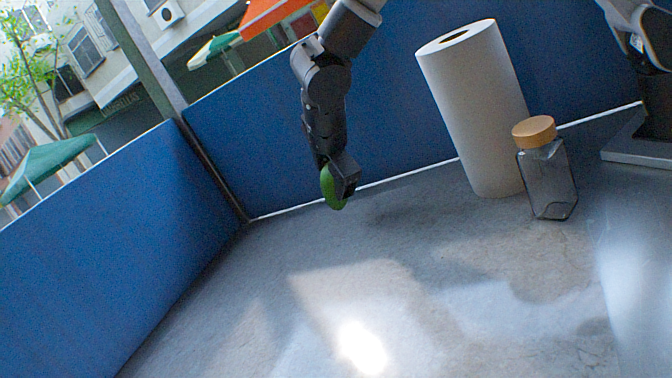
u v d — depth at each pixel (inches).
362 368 15.63
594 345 11.16
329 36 17.41
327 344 17.97
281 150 33.14
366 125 29.29
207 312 26.47
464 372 13.06
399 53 25.68
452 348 14.28
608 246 14.38
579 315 12.46
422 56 19.34
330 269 23.73
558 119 24.16
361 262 22.74
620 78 21.39
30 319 20.69
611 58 21.03
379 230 24.92
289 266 26.63
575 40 21.36
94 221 26.24
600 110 22.83
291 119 31.22
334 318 19.44
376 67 26.72
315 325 19.67
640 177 16.51
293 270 25.87
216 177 37.04
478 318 14.90
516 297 14.78
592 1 19.87
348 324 18.52
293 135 31.95
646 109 16.91
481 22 19.65
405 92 26.95
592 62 21.60
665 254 12.38
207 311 26.60
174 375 21.44
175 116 34.86
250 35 333.73
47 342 21.14
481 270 17.17
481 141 19.90
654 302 11.16
